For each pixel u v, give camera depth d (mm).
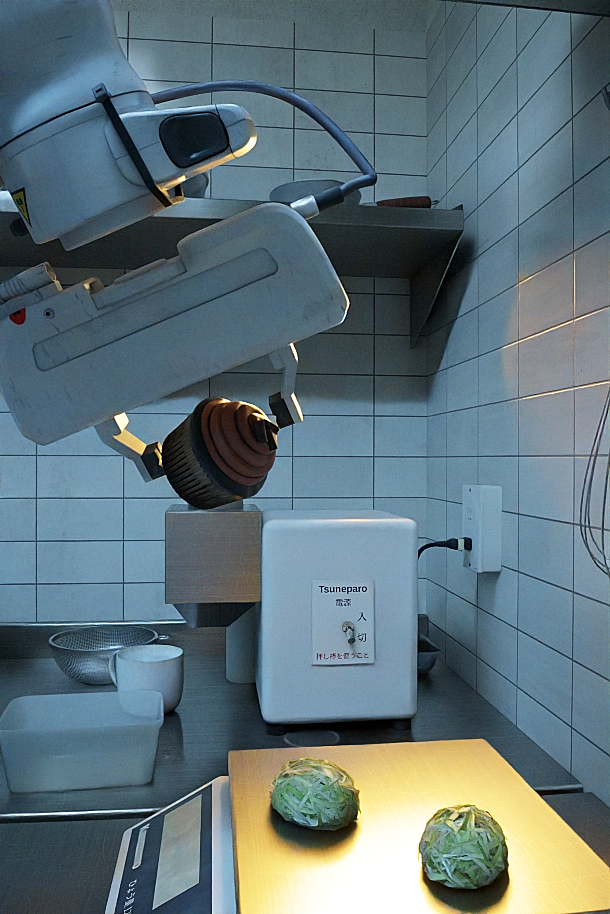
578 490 800
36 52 333
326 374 1353
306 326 405
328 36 1355
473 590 1124
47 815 711
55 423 418
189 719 977
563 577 833
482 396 1090
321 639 917
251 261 394
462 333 1179
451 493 1231
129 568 1309
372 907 399
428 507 1363
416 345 1374
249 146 375
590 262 774
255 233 381
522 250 947
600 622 752
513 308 977
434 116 1327
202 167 367
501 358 1018
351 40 1360
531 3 692
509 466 989
